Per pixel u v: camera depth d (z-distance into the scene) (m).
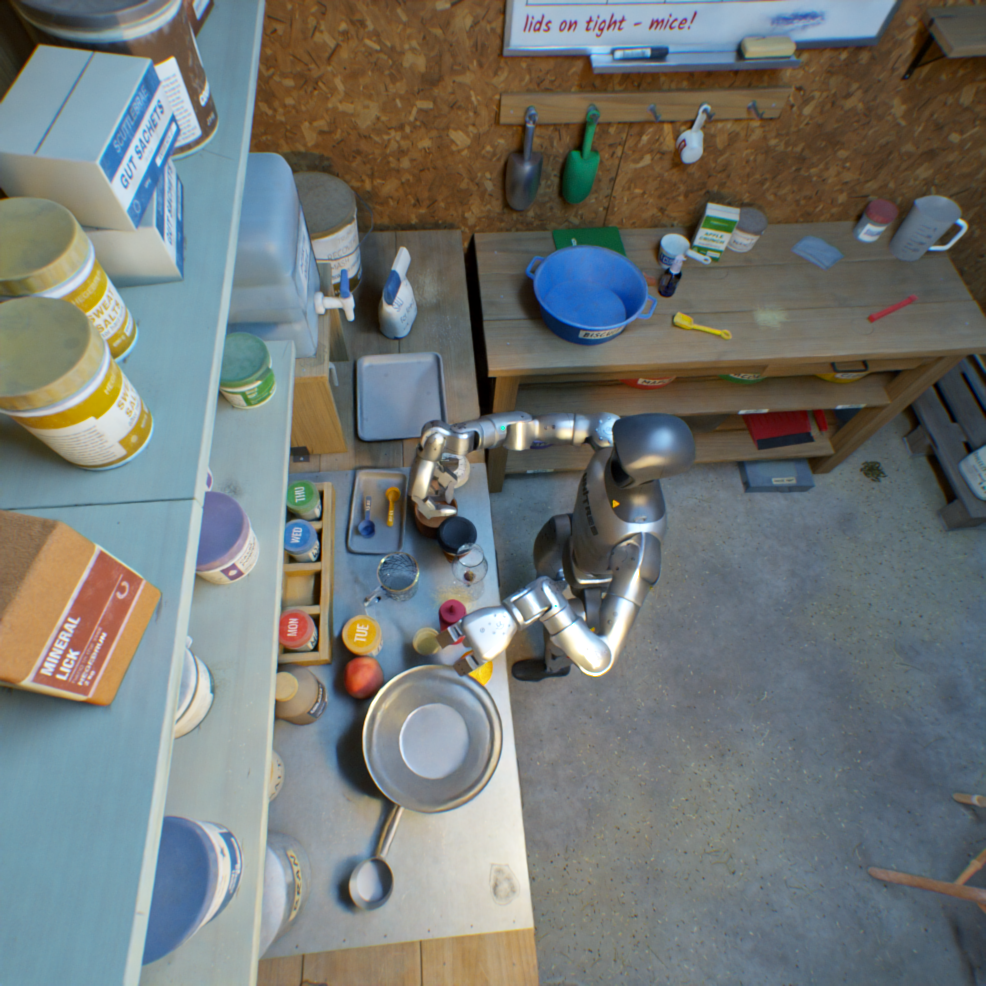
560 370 1.675
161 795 0.481
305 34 1.373
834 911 1.812
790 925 1.792
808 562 2.305
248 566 0.849
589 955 1.738
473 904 1.054
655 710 2.043
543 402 1.984
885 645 2.174
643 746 1.991
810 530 2.365
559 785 1.930
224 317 0.700
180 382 0.643
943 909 1.830
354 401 1.511
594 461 1.180
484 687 1.116
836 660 2.143
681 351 1.701
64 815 0.463
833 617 2.212
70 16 0.640
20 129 0.581
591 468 1.182
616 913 1.784
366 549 1.335
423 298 1.671
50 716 0.493
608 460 1.152
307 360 1.187
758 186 1.828
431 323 1.632
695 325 1.724
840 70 1.554
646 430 0.951
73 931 0.433
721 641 2.156
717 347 1.712
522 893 1.064
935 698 2.099
